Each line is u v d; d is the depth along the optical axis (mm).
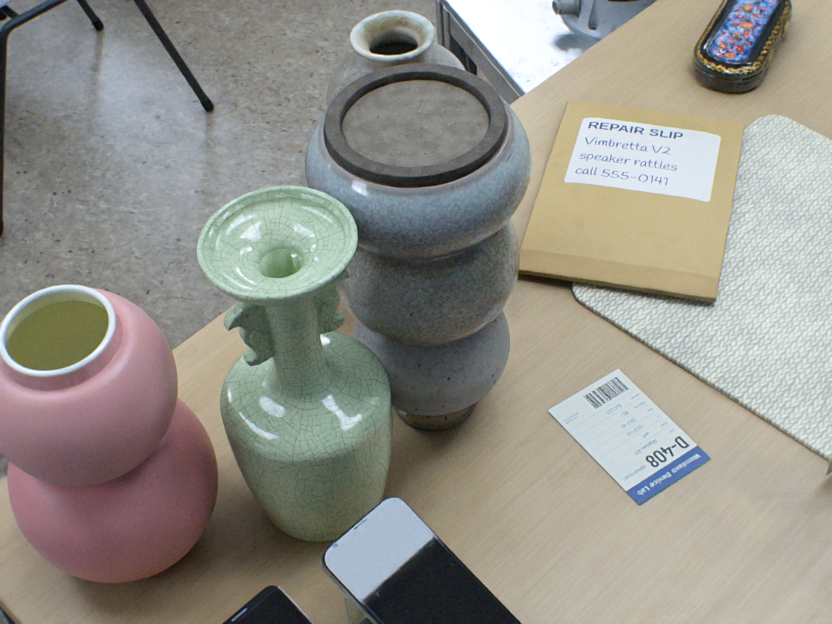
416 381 955
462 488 995
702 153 1202
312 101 2827
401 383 960
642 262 1116
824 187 1185
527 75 1590
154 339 844
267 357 864
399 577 876
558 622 915
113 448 817
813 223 1154
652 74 1311
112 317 822
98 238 2585
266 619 844
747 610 910
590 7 1619
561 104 1286
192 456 904
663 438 1013
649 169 1191
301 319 837
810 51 1328
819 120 1254
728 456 999
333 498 912
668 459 1000
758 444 1005
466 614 875
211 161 2716
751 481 983
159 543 888
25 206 2663
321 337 932
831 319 1079
